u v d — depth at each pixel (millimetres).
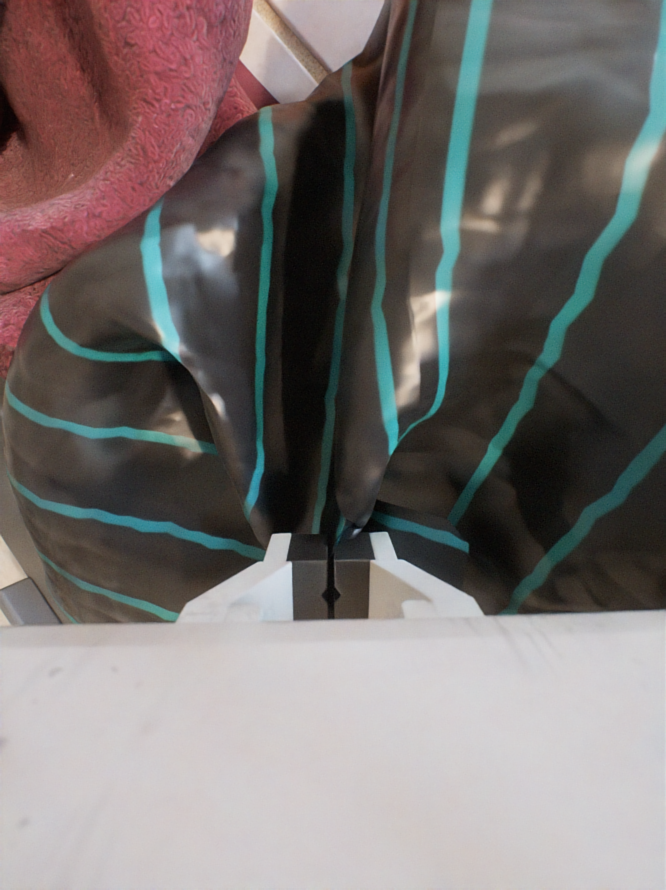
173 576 116
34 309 83
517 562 98
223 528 119
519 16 56
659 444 73
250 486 99
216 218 83
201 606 66
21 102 104
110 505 111
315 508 115
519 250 64
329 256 109
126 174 80
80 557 113
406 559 101
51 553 115
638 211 58
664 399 70
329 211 106
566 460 89
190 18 70
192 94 77
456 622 52
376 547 91
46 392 89
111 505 111
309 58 117
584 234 62
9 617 152
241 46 84
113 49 71
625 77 54
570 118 55
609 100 54
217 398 82
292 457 112
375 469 83
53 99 97
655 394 71
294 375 109
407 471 112
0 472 162
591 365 77
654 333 67
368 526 108
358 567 86
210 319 82
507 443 99
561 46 55
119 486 111
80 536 110
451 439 104
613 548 80
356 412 78
